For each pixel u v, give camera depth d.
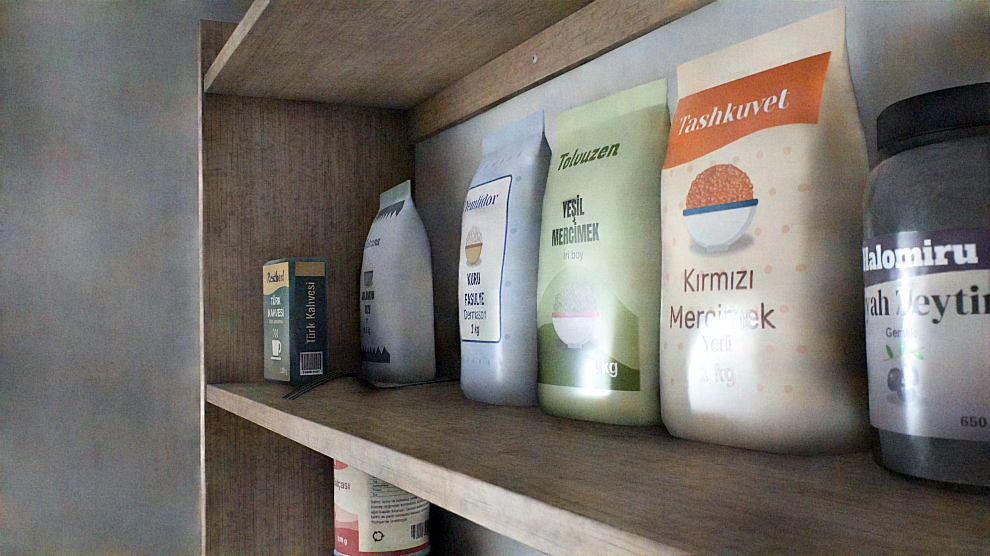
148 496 1.644
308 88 0.943
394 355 0.891
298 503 0.975
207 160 0.950
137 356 1.647
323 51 0.814
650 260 0.518
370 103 1.015
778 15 0.540
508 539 0.850
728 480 0.347
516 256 0.643
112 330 1.631
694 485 0.338
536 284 0.640
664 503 0.308
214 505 0.937
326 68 0.869
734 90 0.454
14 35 1.584
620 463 0.391
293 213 0.988
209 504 0.935
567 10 0.718
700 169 0.452
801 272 0.400
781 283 0.406
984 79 0.422
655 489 0.332
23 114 1.584
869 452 0.405
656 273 0.519
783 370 0.405
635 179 0.525
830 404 0.395
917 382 0.318
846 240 0.402
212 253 0.948
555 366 0.571
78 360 1.604
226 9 1.747
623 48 0.682
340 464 0.915
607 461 0.397
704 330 0.444
